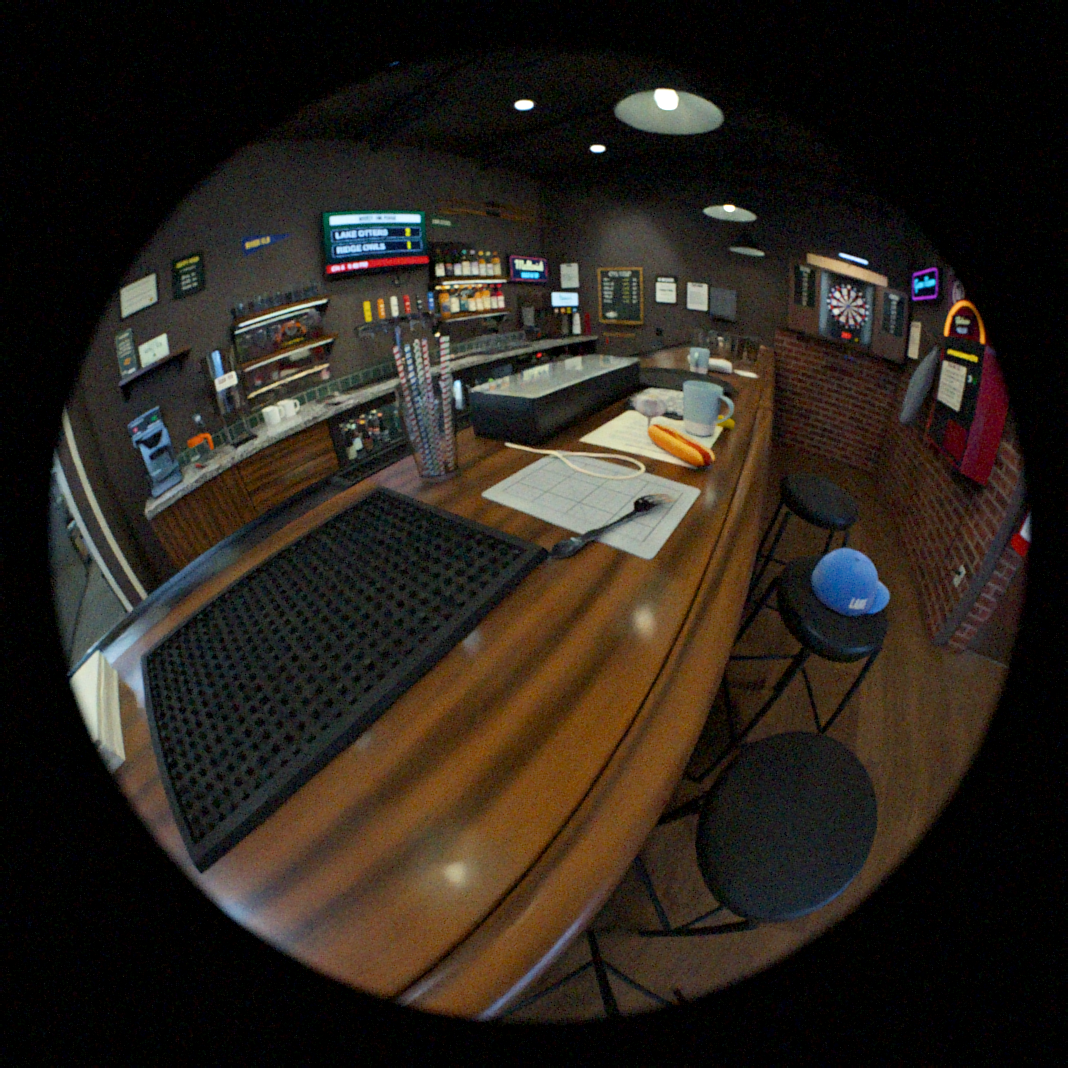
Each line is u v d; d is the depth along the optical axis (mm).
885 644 1246
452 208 2363
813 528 2125
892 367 2096
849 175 1060
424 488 513
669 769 178
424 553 374
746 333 2990
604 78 868
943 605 1091
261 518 498
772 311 2681
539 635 291
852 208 1414
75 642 1170
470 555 378
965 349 697
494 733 220
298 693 236
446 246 2546
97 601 1676
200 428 1525
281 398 1982
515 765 201
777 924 443
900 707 942
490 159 2253
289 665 259
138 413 1093
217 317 1334
